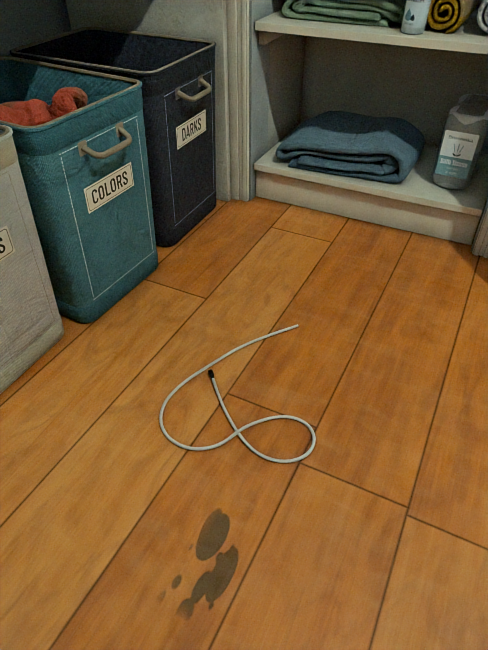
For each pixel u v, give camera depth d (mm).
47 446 941
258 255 1416
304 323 1199
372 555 789
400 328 1185
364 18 1280
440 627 715
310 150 1519
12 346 1022
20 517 837
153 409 1005
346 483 882
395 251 1429
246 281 1324
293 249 1438
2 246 922
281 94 1628
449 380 1062
